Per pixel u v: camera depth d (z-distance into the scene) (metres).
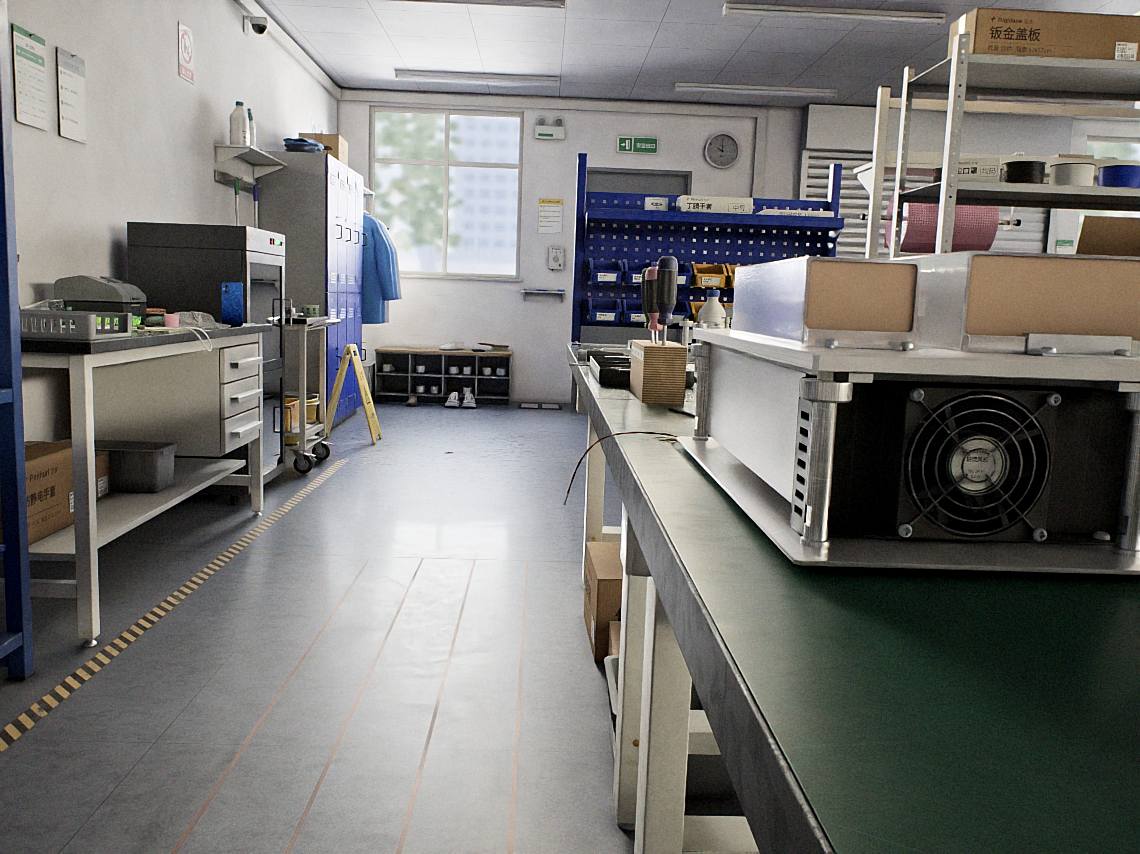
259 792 1.819
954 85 3.329
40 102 3.442
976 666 0.415
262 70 6.118
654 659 1.283
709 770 1.844
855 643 0.438
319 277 6.148
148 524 3.803
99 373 3.472
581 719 2.185
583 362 2.284
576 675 2.439
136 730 2.053
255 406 3.877
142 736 2.027
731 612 0.475
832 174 3.155
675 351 1.423
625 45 6.575
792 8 5.580
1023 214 8.568
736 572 0.546
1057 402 0.568
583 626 2.804
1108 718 0.366
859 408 0.609
